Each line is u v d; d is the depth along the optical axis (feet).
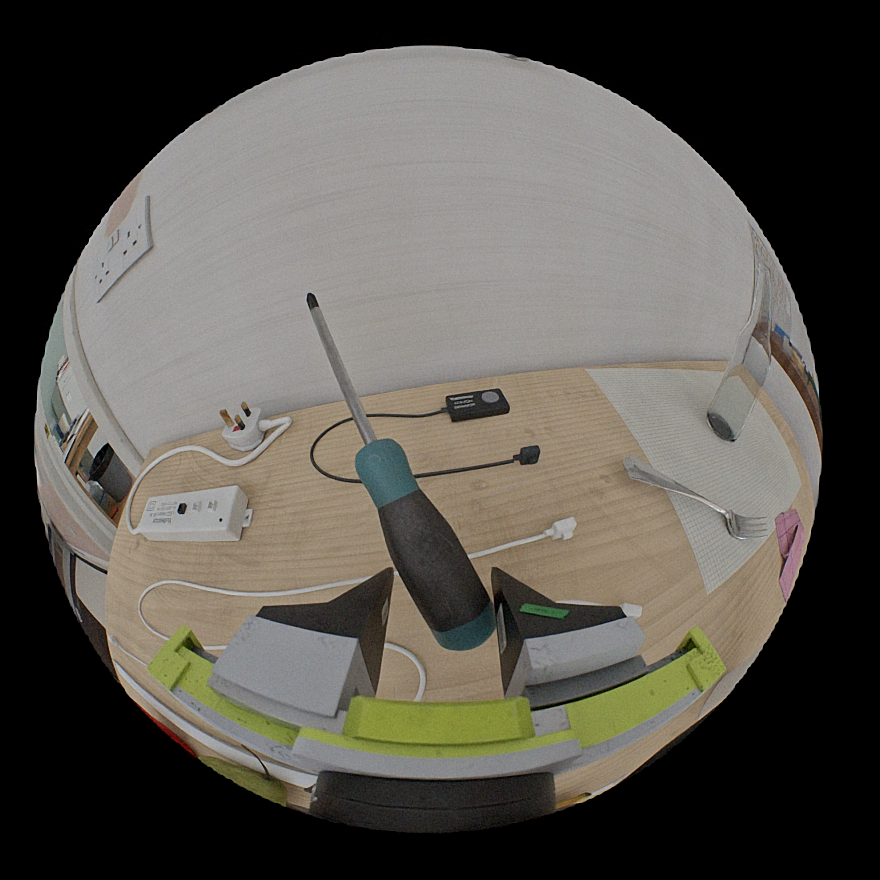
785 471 0.497
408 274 0.833
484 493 0.721
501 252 0.808
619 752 0.180
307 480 0.797
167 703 0.222
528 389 1.002
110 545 2.025
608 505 0.645
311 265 0.751
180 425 1.044
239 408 1.064
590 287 0.912
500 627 0.309
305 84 0.205
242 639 0.189
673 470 0.679
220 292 0.721
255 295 0.770
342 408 1.016
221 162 0.376
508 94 0.340
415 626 0.505
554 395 0.968
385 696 0.397
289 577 0.589
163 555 0.603
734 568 0.398
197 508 0.638
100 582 2.308
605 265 0.842
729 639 0.253
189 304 0.705
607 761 0.171
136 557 0.579
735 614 0.298
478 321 0.986
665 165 0.407
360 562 0.615
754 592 0.296
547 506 0.672
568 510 0.655
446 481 0.758
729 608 0.325
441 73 0.265
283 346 0.927
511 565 0.580
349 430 0.930
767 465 0.570
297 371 1.009
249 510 0.719
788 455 0.538
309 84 0.213
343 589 0.569
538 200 0.671
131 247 0.399
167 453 0.923
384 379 1.103
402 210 0.677
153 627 0.416
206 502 0.667
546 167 0.575
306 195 0.581
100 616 1.633
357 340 0.971
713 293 0.881
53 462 0.879
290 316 0.856
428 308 0.929
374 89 0.316
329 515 0.710
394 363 1.062
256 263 0.695
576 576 0.535
